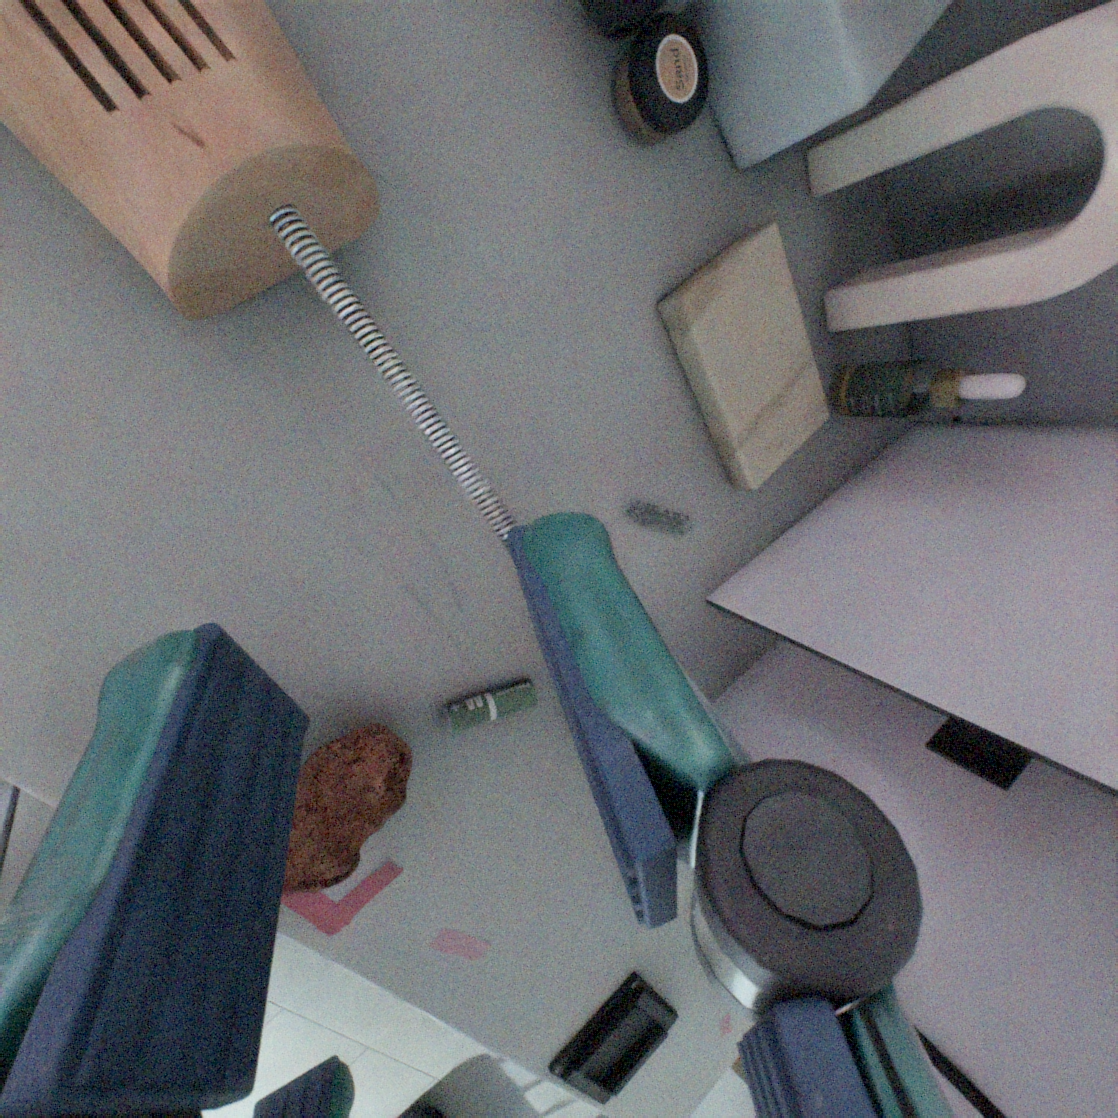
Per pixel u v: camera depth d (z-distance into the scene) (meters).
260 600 0.207
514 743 0.288
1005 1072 0.182
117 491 0.177
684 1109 0.510
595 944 0.372
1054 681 0.200
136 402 0.173
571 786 0.318
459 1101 1.484
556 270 0.230
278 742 0.070
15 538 0.167
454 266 0.209
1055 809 0.232
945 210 0.297
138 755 0.051
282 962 1.093
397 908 0.279
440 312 0.211
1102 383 0.294
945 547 0.280
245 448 0.191
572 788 0.319
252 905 0.056
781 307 0.272
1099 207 0.199
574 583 0.058
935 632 0.240
